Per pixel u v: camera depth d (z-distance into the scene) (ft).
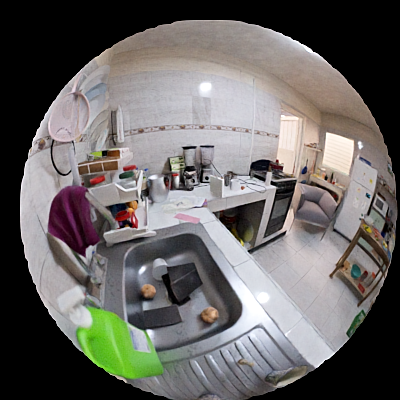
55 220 0.587
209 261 1.803
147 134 3.222
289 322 0.841
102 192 1.373
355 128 3.463
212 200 3.211
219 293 1.599
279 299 1.101
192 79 2.803
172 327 1.187
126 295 1.145
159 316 1.247
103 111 1.612
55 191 0.808
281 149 8.045
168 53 1.907
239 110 3.950
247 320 0.947
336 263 4.106
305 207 5.882
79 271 1.035
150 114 2.955
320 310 2.586
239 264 1.578
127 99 2.389
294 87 3.972
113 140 2.623
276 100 4.217
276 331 0.787
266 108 4.277
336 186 5.863
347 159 7.133
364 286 1.883
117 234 1.721
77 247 0.750
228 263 1.585
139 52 1.439
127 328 0.516
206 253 1.865
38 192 0.451
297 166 7.291
